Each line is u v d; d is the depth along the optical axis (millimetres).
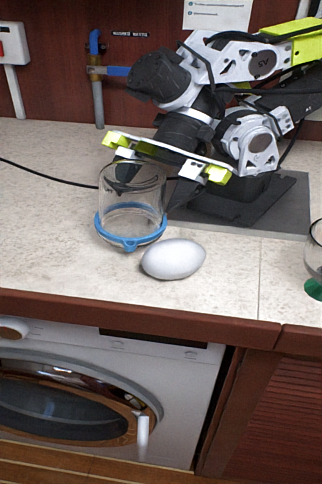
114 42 841
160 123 558
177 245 527
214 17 776
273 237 632
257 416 755
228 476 1033
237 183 651
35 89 946
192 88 498
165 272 523
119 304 502
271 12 758
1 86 954
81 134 935
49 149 871
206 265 584
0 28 823
